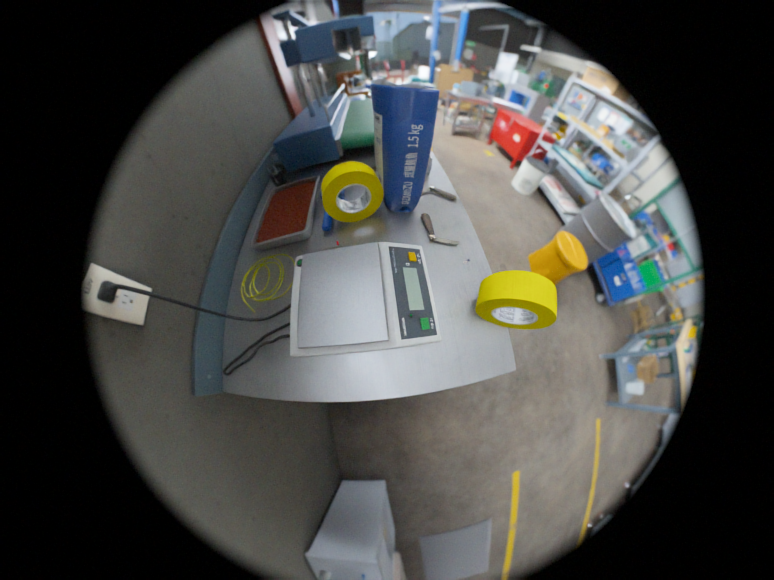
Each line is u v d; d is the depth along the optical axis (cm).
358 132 44.4
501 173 171.6
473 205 147.2
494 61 274.2
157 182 12.7
